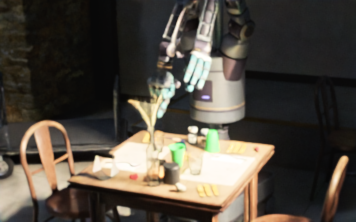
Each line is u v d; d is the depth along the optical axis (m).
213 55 4.006
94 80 7.328
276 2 6.212
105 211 3.578
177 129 5.612
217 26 4.049
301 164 5.191
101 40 7.083
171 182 3.080
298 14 6.150
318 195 4.731
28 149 5.044
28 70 6.289
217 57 3.948
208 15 3.467
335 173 2.935
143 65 7.052
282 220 3.363
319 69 6.204
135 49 7.042
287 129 5.163
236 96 4.036
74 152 5.744
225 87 3.985
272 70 6.416
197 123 5.509
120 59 7.161
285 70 6.357
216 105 4.014
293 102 5.672
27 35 6.195
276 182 4.978
